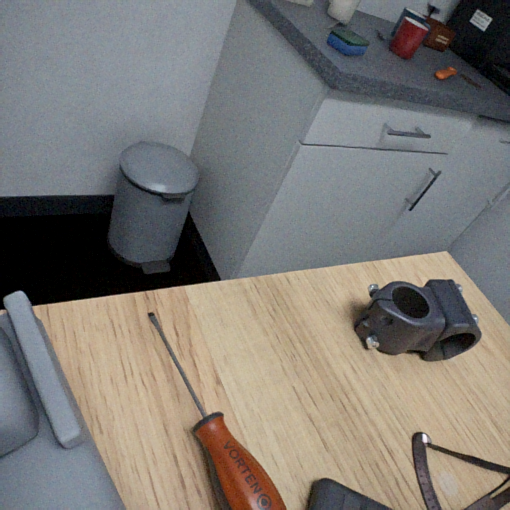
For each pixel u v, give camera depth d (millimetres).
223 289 307
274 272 1471
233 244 1376
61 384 140
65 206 1521
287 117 1081
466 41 1507
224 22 1269
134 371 242
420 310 318
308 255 1481
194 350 265
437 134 1256
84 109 1291
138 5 1129
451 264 443
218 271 1484
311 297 335
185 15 1204
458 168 1489
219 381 257
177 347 262
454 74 1270
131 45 1205
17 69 1116
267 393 263
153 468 212
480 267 1987
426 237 1821
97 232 1548
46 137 1305
